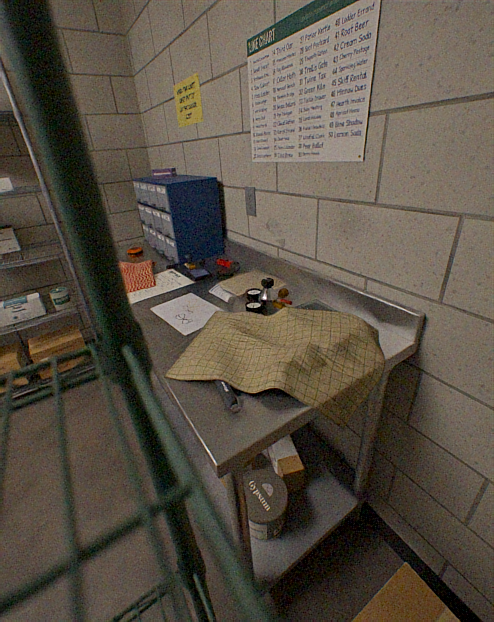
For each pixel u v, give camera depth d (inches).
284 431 22.81
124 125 78.71
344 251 35.37
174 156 69.12
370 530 46.31
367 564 42.70
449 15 21.20
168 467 11.07
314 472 46.23
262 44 36.30
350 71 28.12
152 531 3.99
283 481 39.63
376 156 28.59
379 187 29.28
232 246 56.38
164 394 63.61
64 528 49.70
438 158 24.28
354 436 43.99
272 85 36.89
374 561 42.95
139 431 9.89
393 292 31.44
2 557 46.76
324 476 45.56
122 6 68.72
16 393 79.85
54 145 6.03
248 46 38.39
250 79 39.87
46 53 5.50
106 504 52.59
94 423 68.91
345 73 28.59
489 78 20.41
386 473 40.54
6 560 46.37
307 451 49.48
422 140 24.87
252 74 39.27
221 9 40.89
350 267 35.32
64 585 43.11
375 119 27.63
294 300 39.94
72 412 72.40
